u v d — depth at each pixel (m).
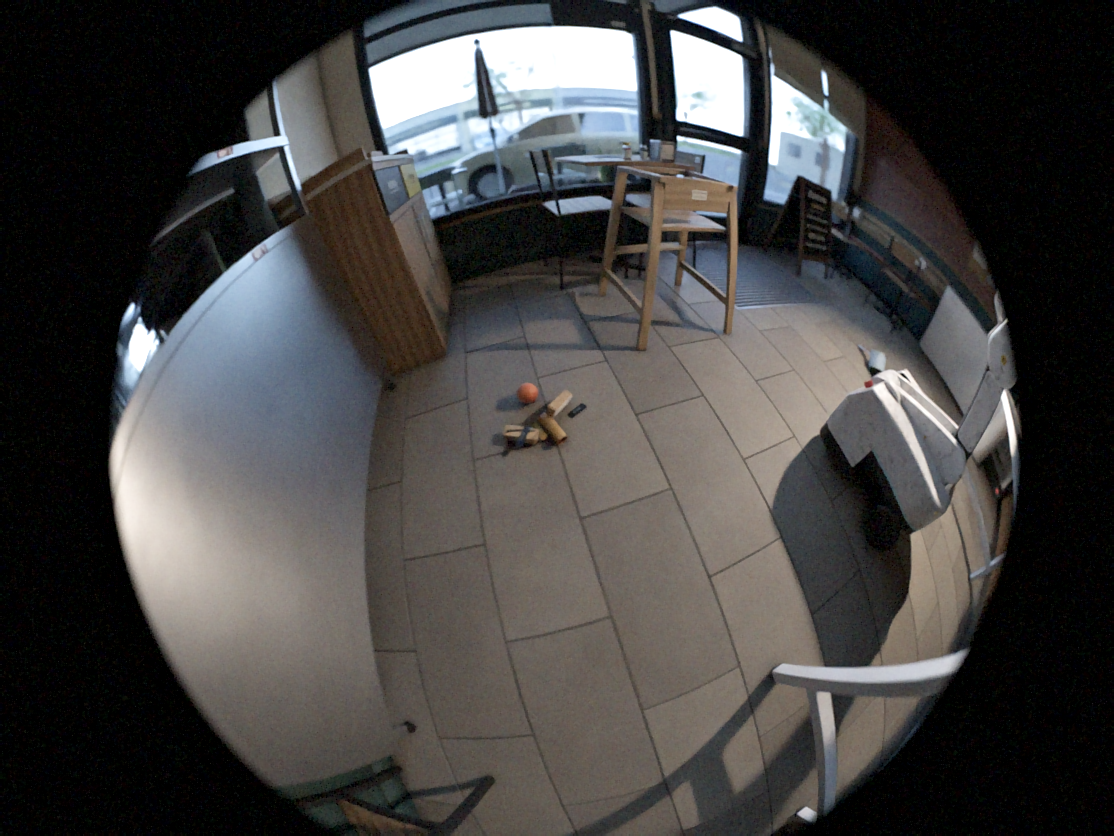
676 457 0.934
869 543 0.613
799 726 0.351
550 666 0.624
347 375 0.823
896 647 0.335
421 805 0.282
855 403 0.643
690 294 1.476
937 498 0.315
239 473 0.314
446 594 0.751
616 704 0.545
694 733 0.452
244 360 0.350
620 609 0.698
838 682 0.242
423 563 0.806
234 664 0.122
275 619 0.282
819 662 0.466
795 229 1.660
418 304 1.071
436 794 0.332
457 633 0.684
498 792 0.369
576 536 0.827
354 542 0.661
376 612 0.711
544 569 0.781
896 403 0.512
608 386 1.128
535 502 0.897
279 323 0.473
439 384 1.234
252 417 0.375
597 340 1.286
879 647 0.384
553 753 0.465
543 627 0.689
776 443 0.915
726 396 1.053
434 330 1.204
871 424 0.585
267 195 0.370
